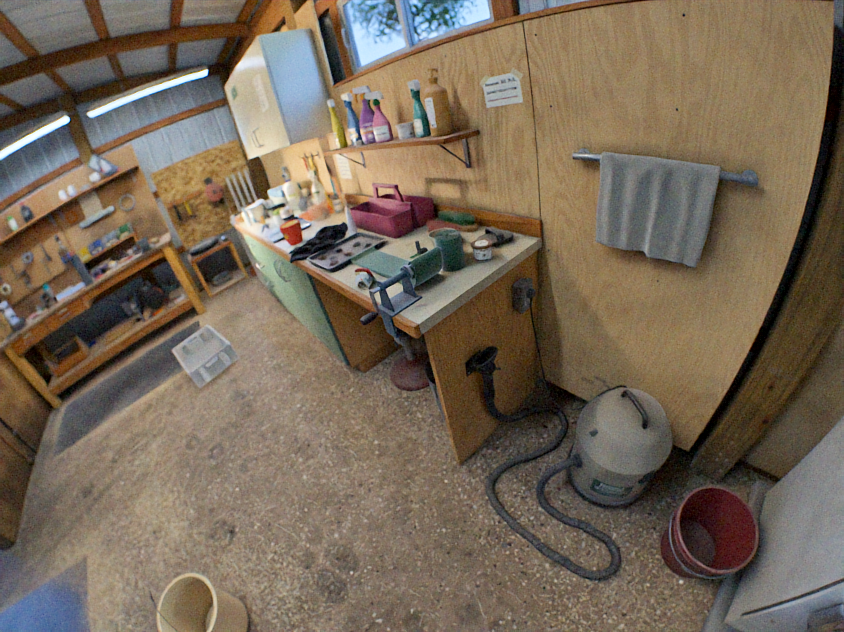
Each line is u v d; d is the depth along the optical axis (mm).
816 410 637
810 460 593
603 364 1199
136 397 2163
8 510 1091
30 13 737
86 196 2381
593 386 1298
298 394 1918
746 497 856
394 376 1849
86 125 2224
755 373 710
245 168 3620
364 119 1324
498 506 1138
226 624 745
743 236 607
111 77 2151
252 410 1862
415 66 1105
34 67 1122
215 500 1351
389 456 1462
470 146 1151
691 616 625
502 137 1028
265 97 1528
